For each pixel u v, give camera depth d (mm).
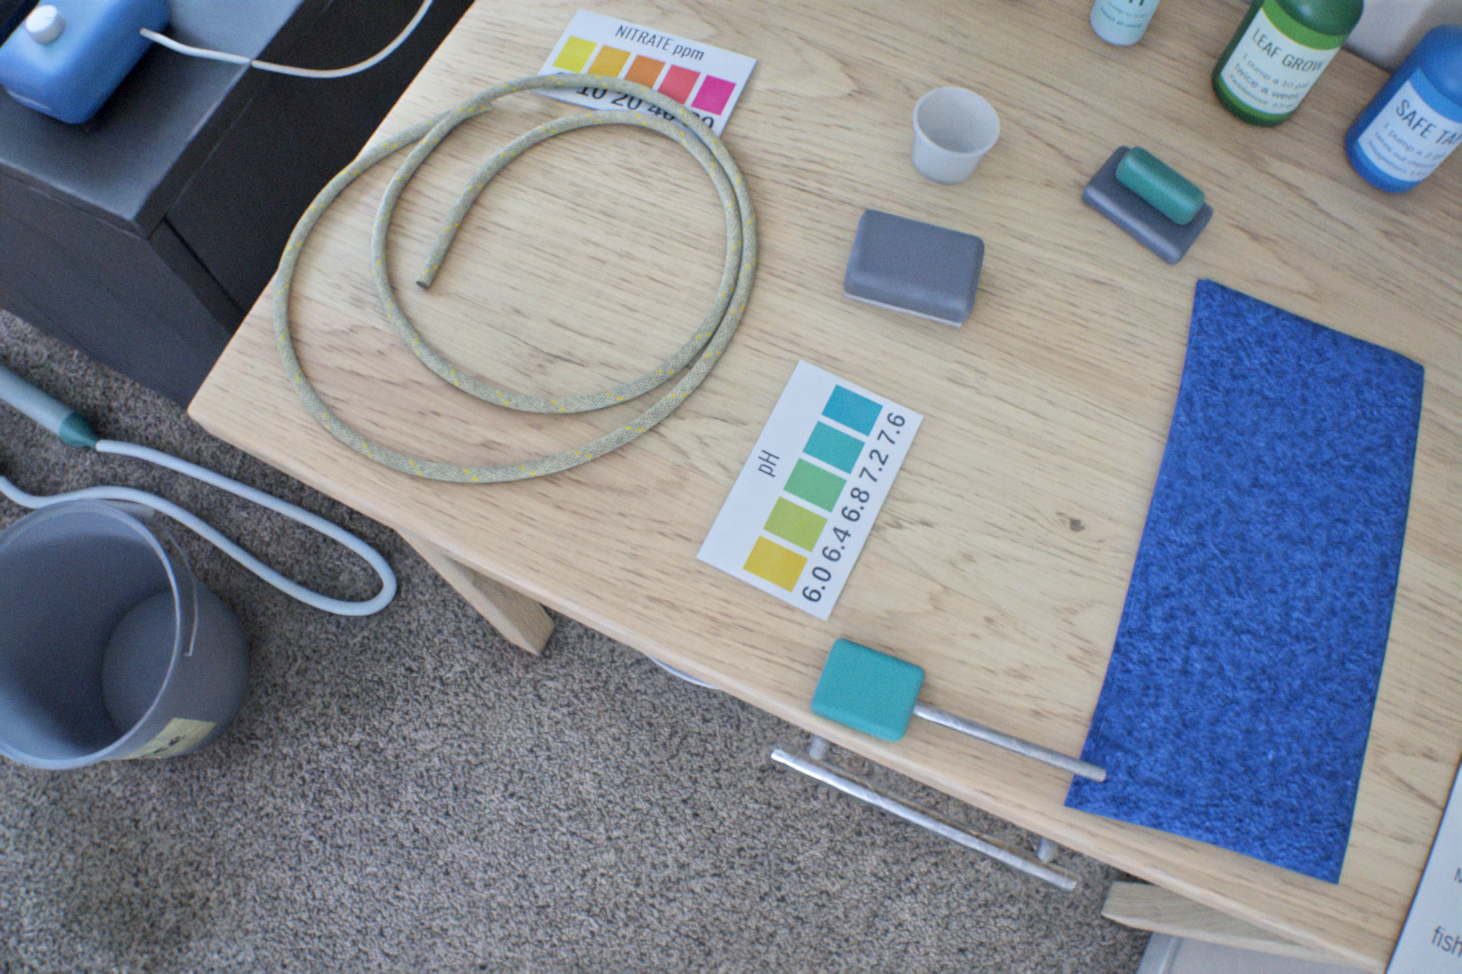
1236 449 490
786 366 509
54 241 740
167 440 1306
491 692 1208
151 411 1319
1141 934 1118
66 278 854
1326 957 684
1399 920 422
